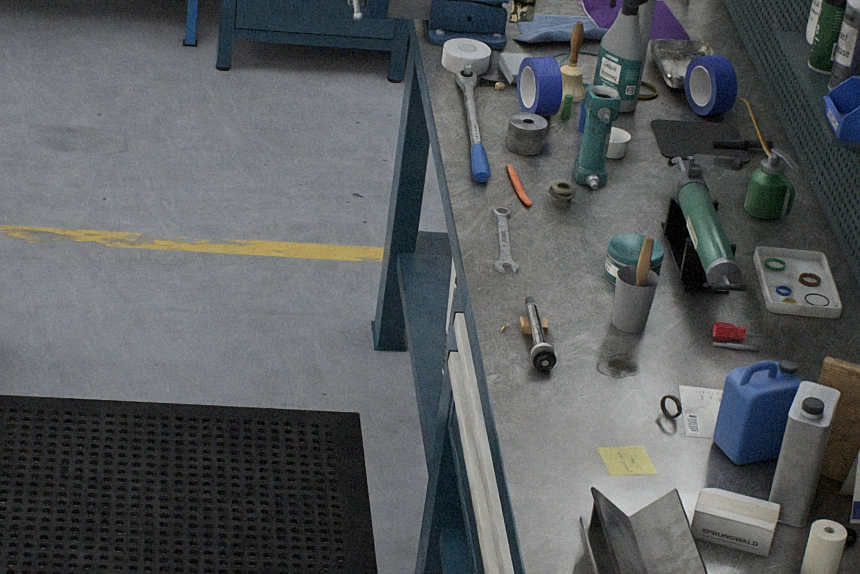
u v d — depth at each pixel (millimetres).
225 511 4929
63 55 6723
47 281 5653
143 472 5014
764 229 4382
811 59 4205
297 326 5612
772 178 4385
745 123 4766
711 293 4151
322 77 6801
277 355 5491
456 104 4683
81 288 5644
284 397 5343
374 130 6549
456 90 4738
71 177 6110
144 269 5755
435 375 5002
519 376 3841
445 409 4433
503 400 3773
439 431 4493
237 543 4841
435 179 6341
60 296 5602
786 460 3519
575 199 4395
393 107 6688
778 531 3551
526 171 4470
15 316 5502
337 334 5603
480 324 3967
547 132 4624
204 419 5216
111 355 5407
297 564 4807
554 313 4027
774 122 4787
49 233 5850
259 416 5253
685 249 4140
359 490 5061
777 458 3723
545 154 4541
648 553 3418
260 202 6116
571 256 4206
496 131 4601
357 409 5336
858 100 4044
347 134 6509
